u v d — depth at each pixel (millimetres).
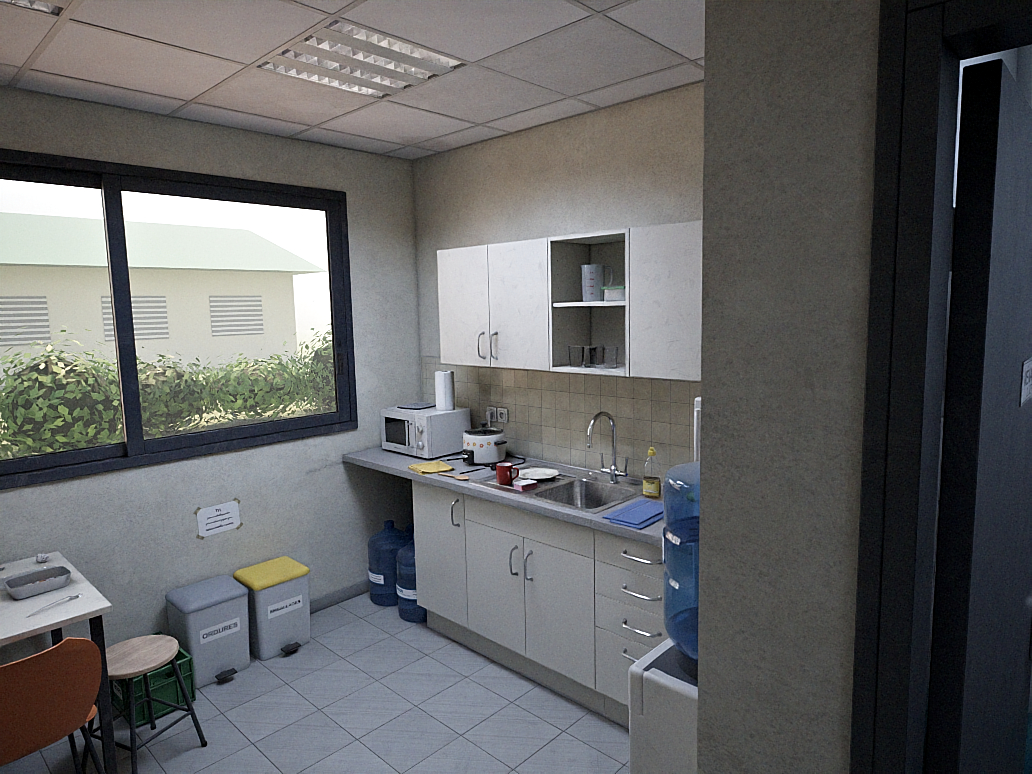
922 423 737
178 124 3138
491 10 2068
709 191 895
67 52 2329
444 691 3022
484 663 3253
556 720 2795
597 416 2999
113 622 3072
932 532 813
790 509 861
